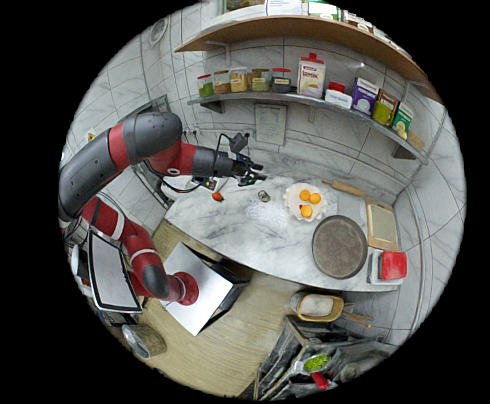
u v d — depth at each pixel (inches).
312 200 29.45
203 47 12.31
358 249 22.84
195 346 22.53
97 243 4.44
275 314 38.39
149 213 55.33
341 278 18.78
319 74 13.06
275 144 36.54
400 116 10.15
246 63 18.77
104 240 6.04
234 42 13.41
